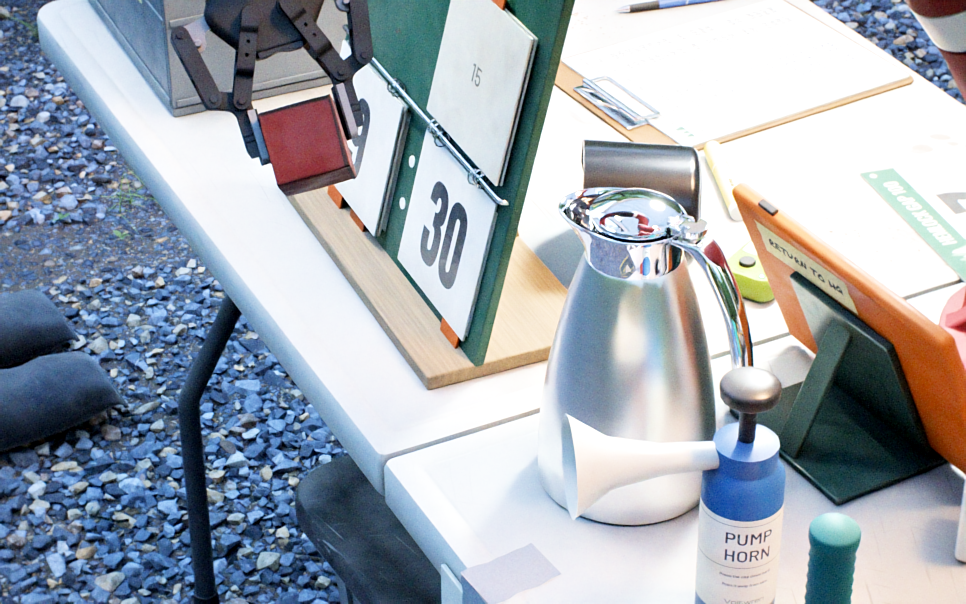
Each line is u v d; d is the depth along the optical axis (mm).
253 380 3089
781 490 1473
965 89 1447
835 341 1665
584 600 1563
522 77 1687
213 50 2152
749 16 2339
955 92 3805
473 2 1757
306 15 1472
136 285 3297
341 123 1503
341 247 1939
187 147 2122
